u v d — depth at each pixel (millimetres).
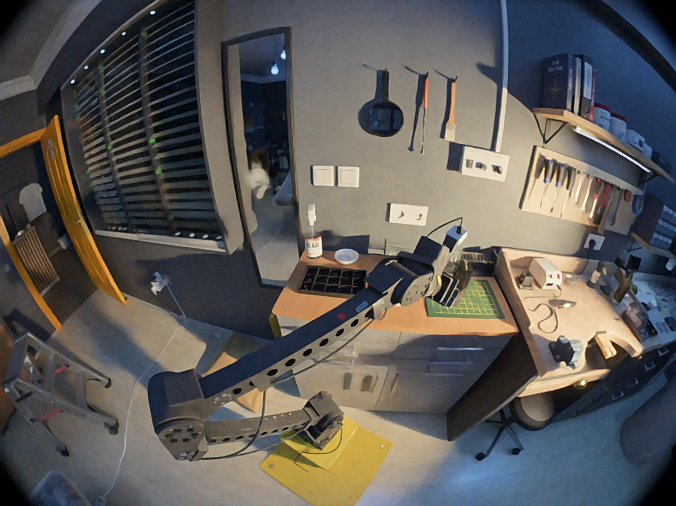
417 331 687
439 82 631
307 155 874
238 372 251
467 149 704
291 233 1070
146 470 670
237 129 843
